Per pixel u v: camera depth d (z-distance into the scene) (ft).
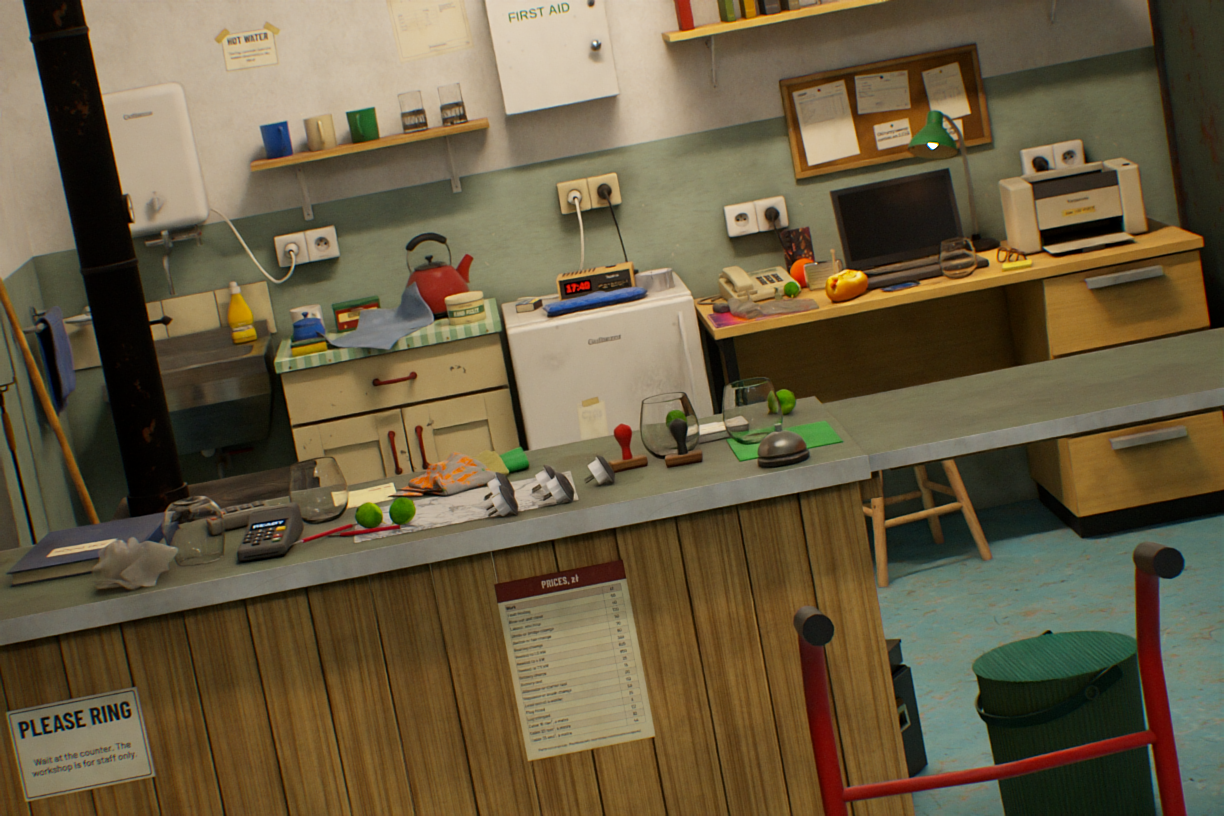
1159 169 27.144
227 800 15.433
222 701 15.343
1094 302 25.170
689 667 15.472
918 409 16.334
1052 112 26.996
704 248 27.007
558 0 26.125
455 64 26.592
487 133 26.712
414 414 25.502
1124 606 23.265
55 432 24.420
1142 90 27.014
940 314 27.036
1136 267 25.142
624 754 15.523
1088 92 26.986
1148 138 27.090
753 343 26.974
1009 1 26.805
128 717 15.318
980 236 27.145
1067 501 25.862
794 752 15.583
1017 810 18.163
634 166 26.843
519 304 26.076
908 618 24.098
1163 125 27.079
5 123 26.436
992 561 25.481
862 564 15.432
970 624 23.565
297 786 15.448
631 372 25.288
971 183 26.757
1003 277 25.049
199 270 26.758
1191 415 25.431
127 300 20.533
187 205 26.152
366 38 26.505
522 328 25.185
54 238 26.631
